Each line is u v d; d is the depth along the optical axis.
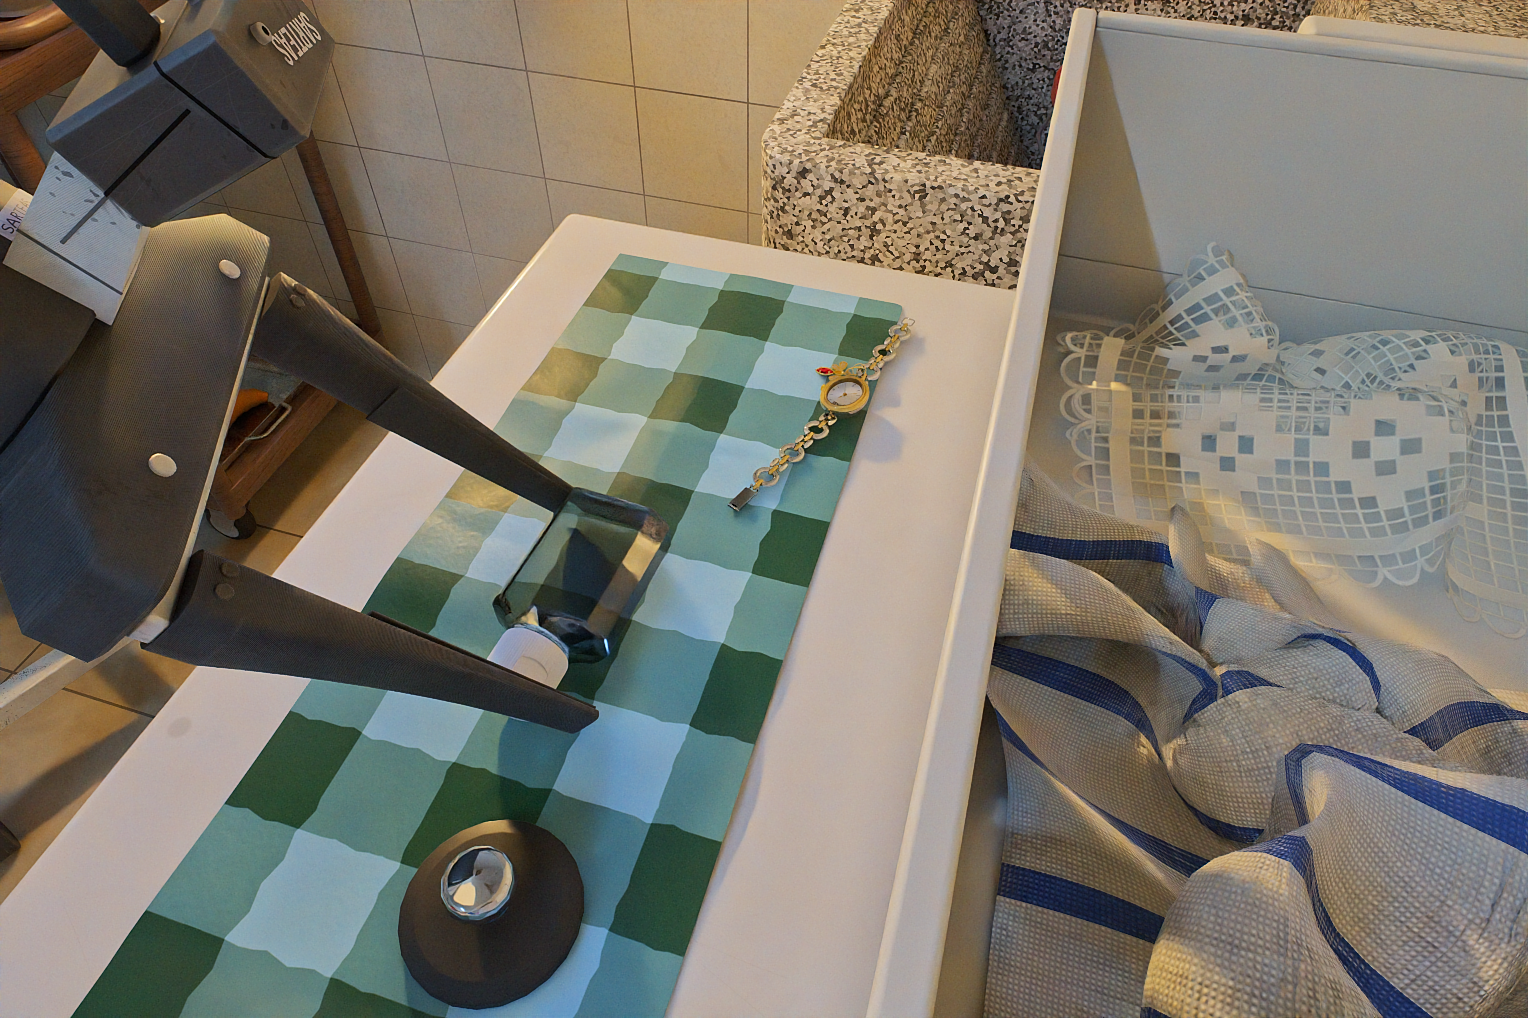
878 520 0.379
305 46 0.192
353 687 0.324
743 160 1.229
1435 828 0.228
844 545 0.370
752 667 0.330
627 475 0.393
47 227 0.195
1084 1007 0.253
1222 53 0.364
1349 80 0.358
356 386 0.308
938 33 0.832
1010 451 0.206
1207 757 0.276
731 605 0.349
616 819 0.293
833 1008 0.259
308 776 0.303
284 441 1.430
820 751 0.311
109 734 1.252
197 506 0.217
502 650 0.307
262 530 1.490
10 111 0.944
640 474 0.393
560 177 1.332
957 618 0.176
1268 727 0.283
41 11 0.901
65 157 0.177
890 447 0.407
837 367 0.438
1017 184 0.536
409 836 0.290
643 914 0.275
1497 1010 0.228
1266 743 0.281
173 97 0.172
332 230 1.445
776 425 0.414
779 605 0.349
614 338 0.455
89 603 0.200
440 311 1.595
